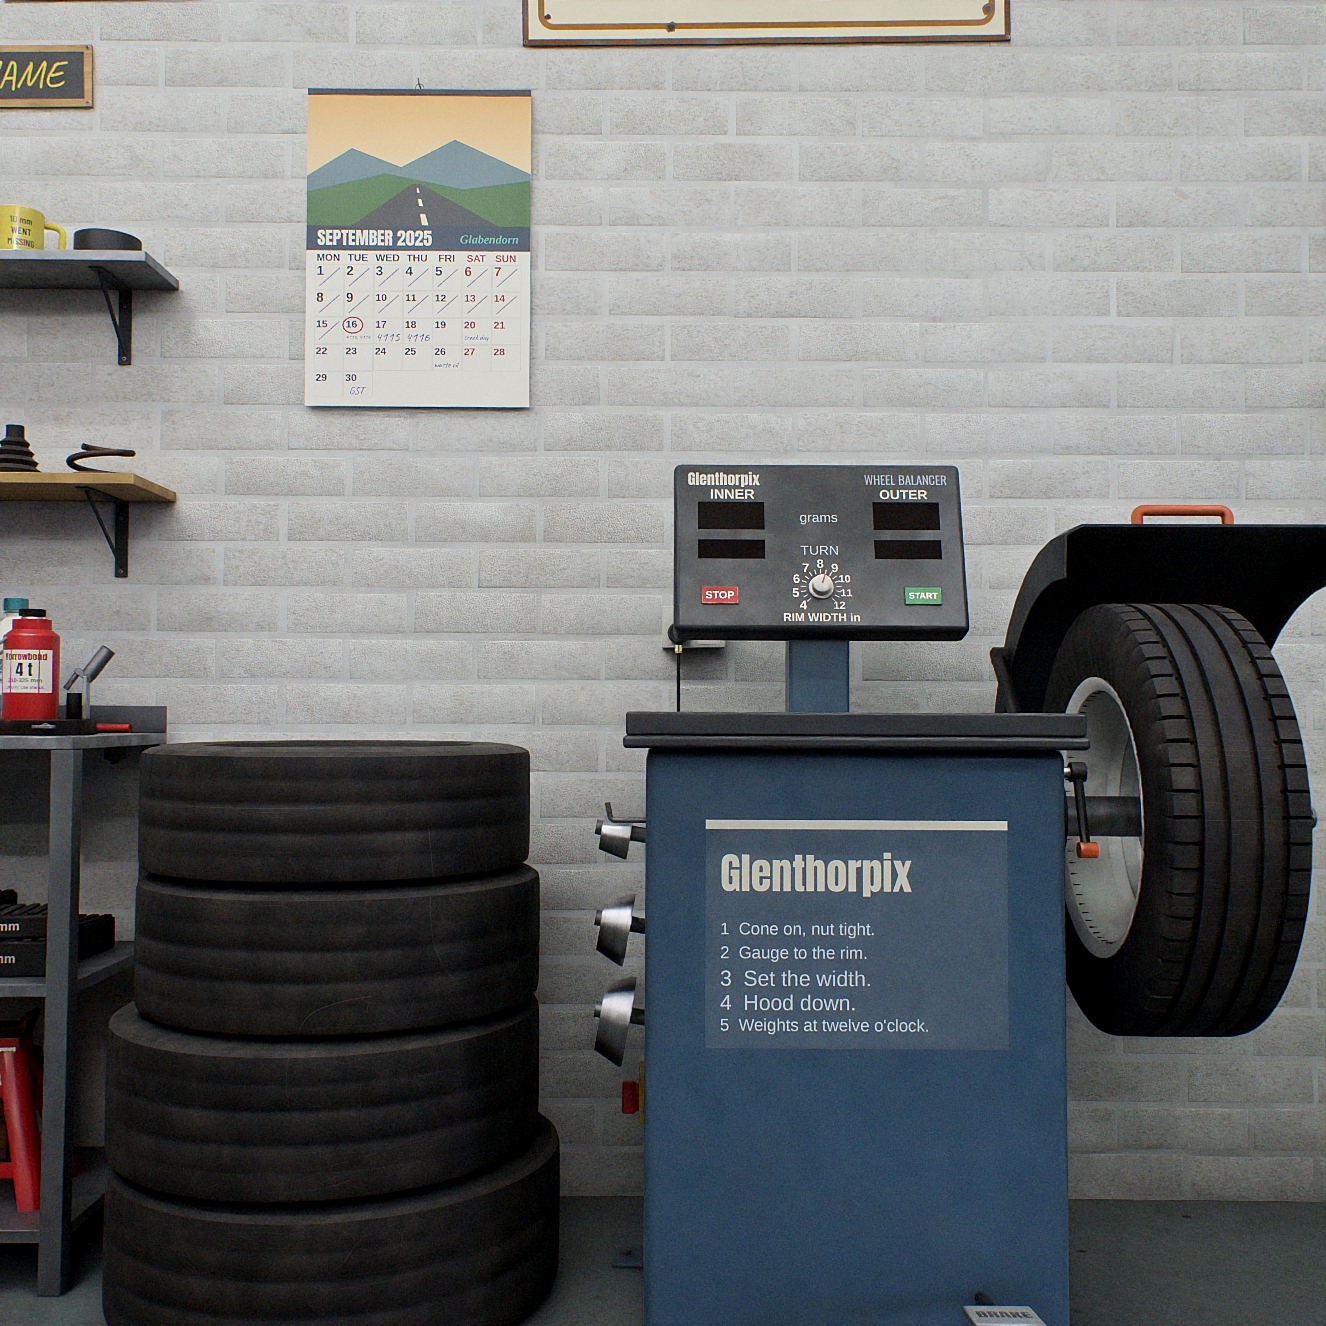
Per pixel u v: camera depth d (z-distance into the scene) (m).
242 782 1.897
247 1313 1.822
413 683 2.568
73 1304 2.076
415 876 1.936
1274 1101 2.541
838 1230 1.801
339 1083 1.850
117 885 2.553
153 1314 1.872
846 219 2.599
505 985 2.028
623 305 2.593
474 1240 1.922
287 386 2.586
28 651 2.254
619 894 2.553
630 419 2.585
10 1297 2.102
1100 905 2.153
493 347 2.576
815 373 2.588
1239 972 1.795
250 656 2.568
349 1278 1.833
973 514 2.579
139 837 2.050
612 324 2.591
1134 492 2.581
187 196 2.599
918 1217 1.802
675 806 1.821
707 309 2.593
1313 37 2.612
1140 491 2.581
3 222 2.469
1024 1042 1.810
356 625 2.570
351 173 2.587
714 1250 1.800
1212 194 2.601
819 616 2.217
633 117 2.605
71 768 2.130
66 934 2.121
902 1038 1.810
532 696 2.566
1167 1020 1.863
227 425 2.583
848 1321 1.797
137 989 2.013
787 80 2.608
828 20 2.607
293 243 2.596
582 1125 2.538
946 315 2.593
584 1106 2.539
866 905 1.816
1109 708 2.143
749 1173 1.804
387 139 2.590
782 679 2.568
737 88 2.608
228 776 1.903
